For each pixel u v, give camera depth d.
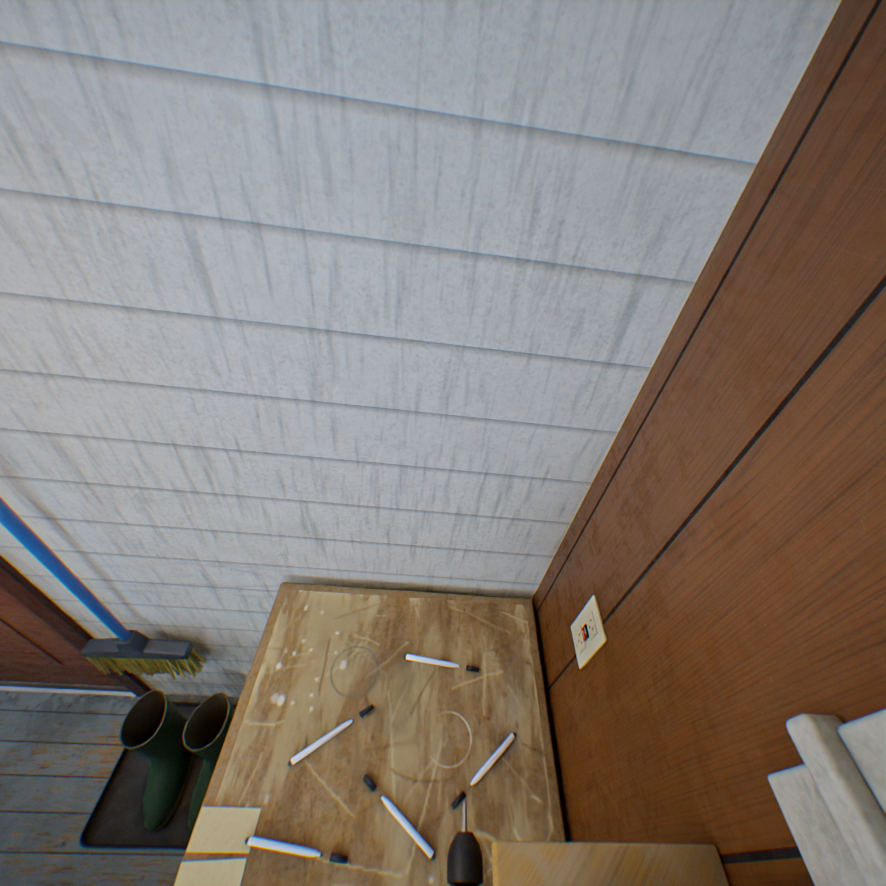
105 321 0.501
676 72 0.346
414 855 0.594
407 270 0.458
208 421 0.607
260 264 0.455
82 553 0.847
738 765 0.344
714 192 0.405
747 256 0.390
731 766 0.351
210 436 0.627
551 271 0.458
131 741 1.131
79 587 0.824
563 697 0.725
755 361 0.368
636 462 0.555
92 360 0.538
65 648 1.188
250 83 0.353
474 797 0.651
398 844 0.601
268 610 1.013
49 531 0.795
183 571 0.892
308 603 0.848
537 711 0.753
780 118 0.366
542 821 0.640
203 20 0.327
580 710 0.652
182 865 0.558
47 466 0.673
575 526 0.746
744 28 0.329
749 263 0.386
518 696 0.767
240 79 0.351
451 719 0.726
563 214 0.419
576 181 0.400
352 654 0.785
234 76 0.350
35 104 0.363
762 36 0.332
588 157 0.387
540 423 0.606
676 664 0.434
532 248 0.442
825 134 0.321
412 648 0.807
